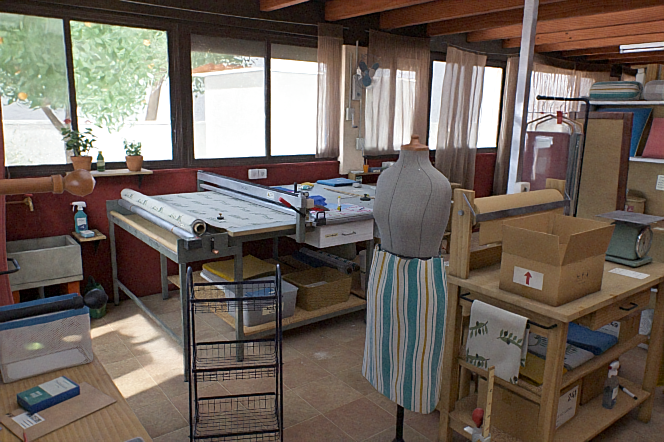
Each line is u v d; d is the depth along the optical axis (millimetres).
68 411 1381
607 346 2480
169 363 3277
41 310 880
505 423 2334
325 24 4990
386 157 5916
